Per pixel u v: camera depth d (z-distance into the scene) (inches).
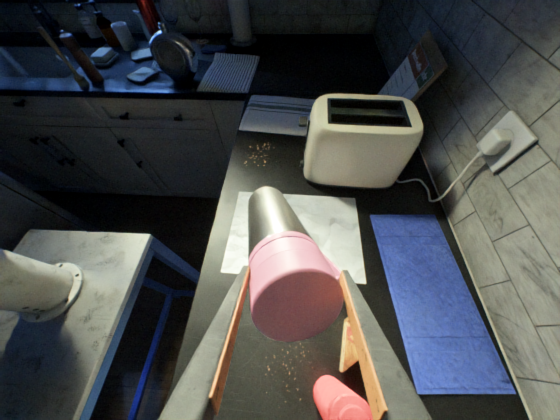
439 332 16.43
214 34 47.72
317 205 22.98
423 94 27.05
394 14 36.34
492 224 17.10
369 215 22.23
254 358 15.91
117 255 20.47
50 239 21.51
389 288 18.33
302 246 5.58
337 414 9.59
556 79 13.38
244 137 29.13
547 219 13.49
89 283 19.11
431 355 15.67
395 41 35.50
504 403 14.35
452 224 21.26
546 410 13.15
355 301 4.67
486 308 17.28
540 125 14.11
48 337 16.94
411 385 3.22
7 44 48.58
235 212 22.71
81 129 44.37
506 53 16.63
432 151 24.79
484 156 17.65
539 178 14.02
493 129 16.98
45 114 42.14
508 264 15.73
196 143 45.95
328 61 40.09
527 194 14.68
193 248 59.40
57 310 17.61
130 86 36.68
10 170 58.67
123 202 68.22
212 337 3.88
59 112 41.52
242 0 39.05
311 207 22.86
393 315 17.25
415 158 26.43
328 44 43.93
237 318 4.50
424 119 26.60
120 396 42.88
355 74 37.39
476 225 18.55
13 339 16.92
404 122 18.87
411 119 18.65
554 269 13.04
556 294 12.89
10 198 38.32
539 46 14.40
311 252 5.41
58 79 38.35
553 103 13.47
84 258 20.37
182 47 32.37
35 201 42.25
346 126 18.33
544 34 14.15
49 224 44.54
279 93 34.70
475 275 18.43
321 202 23.18
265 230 6.71
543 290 13.54
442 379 14.93
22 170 57.87
